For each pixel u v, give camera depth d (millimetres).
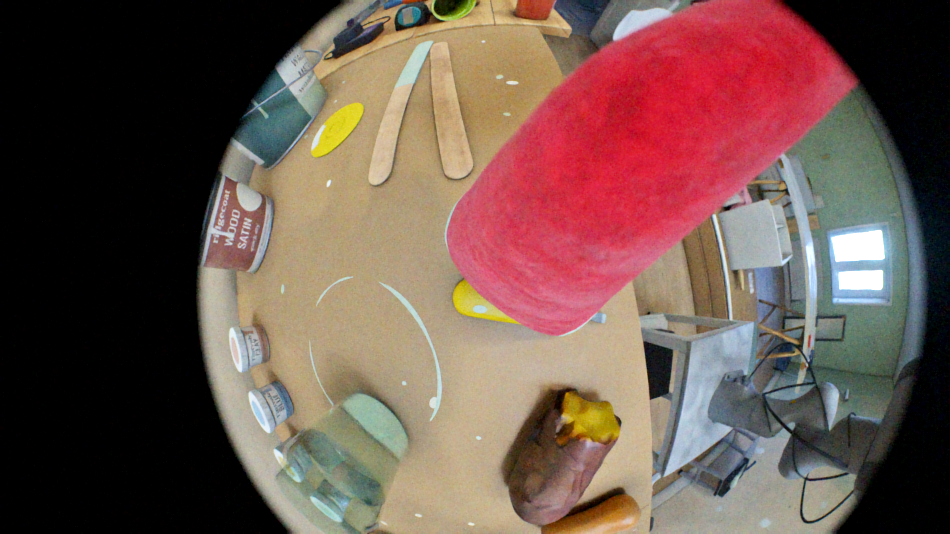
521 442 158
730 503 741
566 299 74
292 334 84
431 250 140
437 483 129
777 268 1941
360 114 98
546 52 166
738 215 875
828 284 1288
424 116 129
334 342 107
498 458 151
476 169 149
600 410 147
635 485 202
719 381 472
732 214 912
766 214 702
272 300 70
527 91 160
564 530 138
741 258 935
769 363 1886
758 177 1797
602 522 143
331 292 108
